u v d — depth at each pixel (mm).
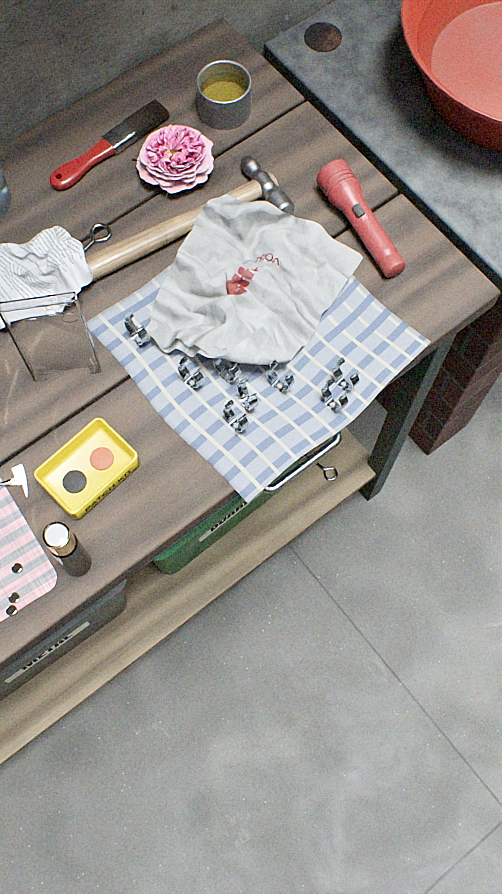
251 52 1215
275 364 995
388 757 1659
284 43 1351
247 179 1139
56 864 1592
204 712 1687
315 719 1683
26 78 1104
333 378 1036
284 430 1012
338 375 1024
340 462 1701
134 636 1580
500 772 1650
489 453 1879
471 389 1586
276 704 1693
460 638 1739
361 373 1038
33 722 1527
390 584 1777
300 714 1686
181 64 1207
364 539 1811
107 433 1007
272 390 1031
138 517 976
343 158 1152
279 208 1089
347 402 993
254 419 1017
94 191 1132
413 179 1261
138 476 993
